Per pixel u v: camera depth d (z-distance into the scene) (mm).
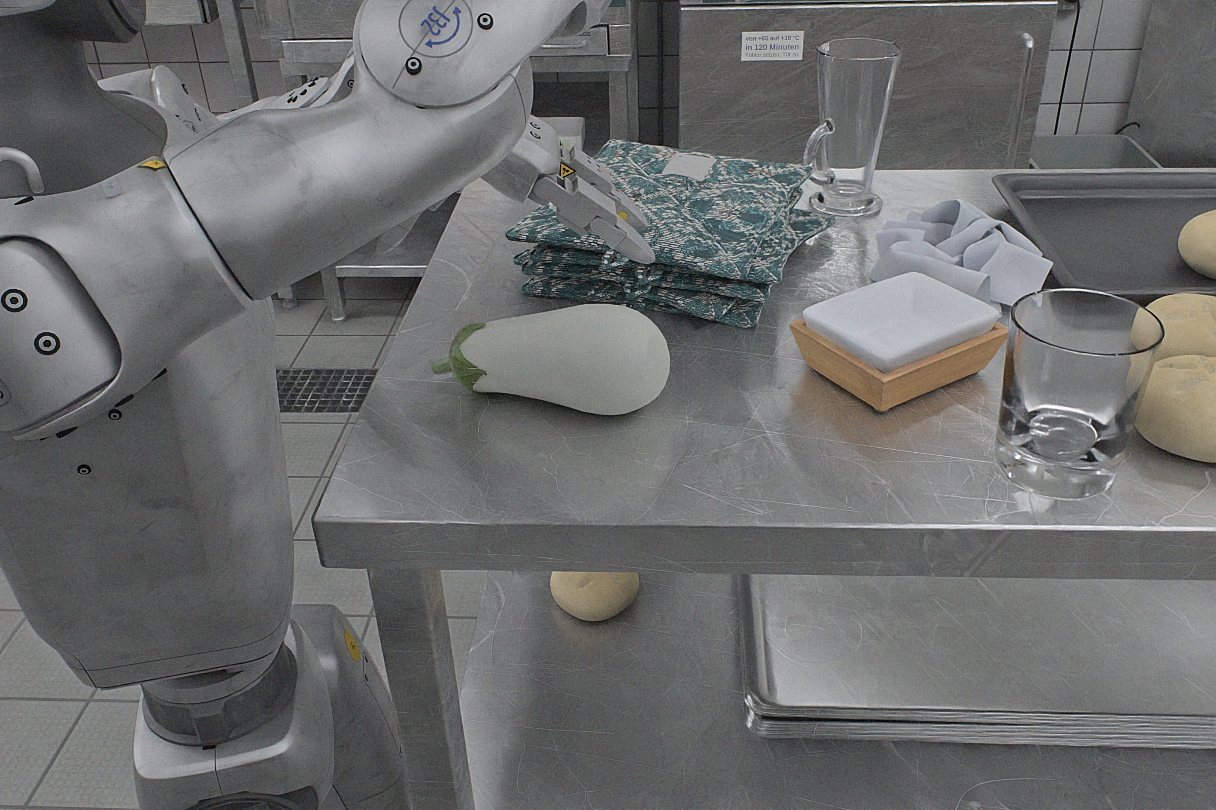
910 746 956
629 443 728
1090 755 943
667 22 3117
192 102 672
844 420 744
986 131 2419
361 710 850
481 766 951
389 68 414
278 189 400
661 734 975
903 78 2368
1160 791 910
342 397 2486
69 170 468
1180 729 915
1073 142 2843
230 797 673
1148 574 655
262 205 399
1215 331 765
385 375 813
